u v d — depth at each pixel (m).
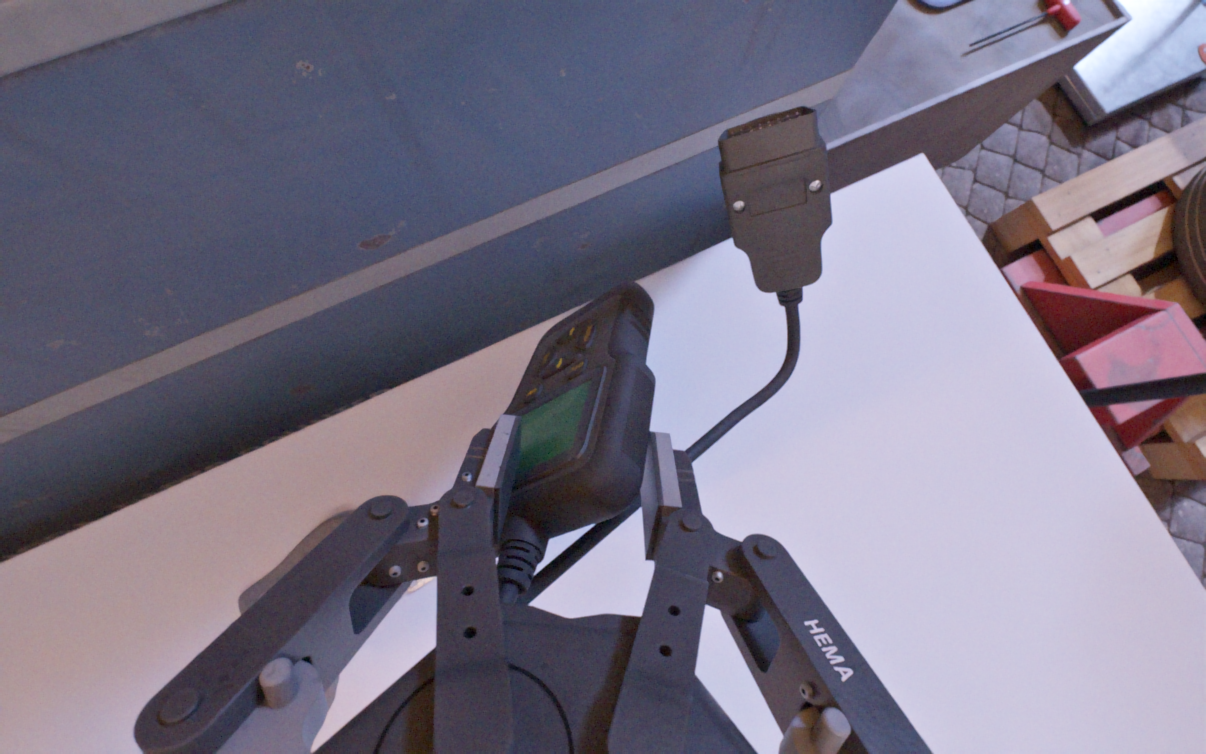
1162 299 1.285
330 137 0.221
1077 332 1.126
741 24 0.273
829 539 0.454
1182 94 1.582
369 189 0.263
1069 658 0.442
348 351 0.437
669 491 0.143
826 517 0.457
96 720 0.404
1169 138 1.378
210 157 0.204
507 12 0.204
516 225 0.365
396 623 0.427
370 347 0.450
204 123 0.190
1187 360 0.939
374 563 0.114
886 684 0.432
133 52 0.158
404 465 0.452
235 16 0.162
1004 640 0.443
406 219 0.300
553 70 0.243
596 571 0.441
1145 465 1.134
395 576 0.124
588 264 0.500
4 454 0.342
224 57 0.172
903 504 0.462
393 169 0.257
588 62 0.249
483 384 0.468
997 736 0.428
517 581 0.144
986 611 0.447
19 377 0.276
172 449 0.463
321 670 0.105
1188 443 1.230
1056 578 0.455
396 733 0.083
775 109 0.378
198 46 0.165
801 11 0.286
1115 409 0.916
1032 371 0.491
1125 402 0.835
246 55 0.174
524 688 0.092
